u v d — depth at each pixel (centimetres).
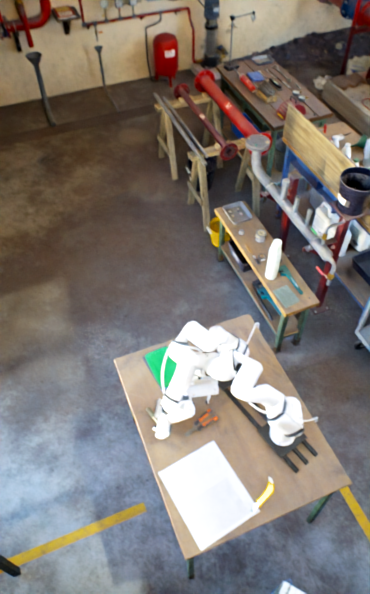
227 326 284.8
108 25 575.7
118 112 582.1
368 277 375.6
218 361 210.8
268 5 633.2
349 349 365.8
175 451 236.9
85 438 322.6
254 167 374.2
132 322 383.7
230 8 616.9
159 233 448.9
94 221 460.1
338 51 677.7
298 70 649.9
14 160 523.8
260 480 227.6
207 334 212.3
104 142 544.5
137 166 515.3
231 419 247.4
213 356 235.3
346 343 369.3
